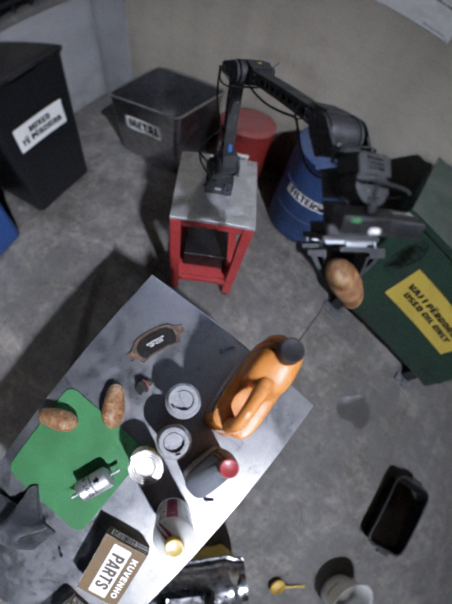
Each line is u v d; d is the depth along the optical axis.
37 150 1.184
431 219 0.734
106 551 0.694
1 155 1.094
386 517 1.494
